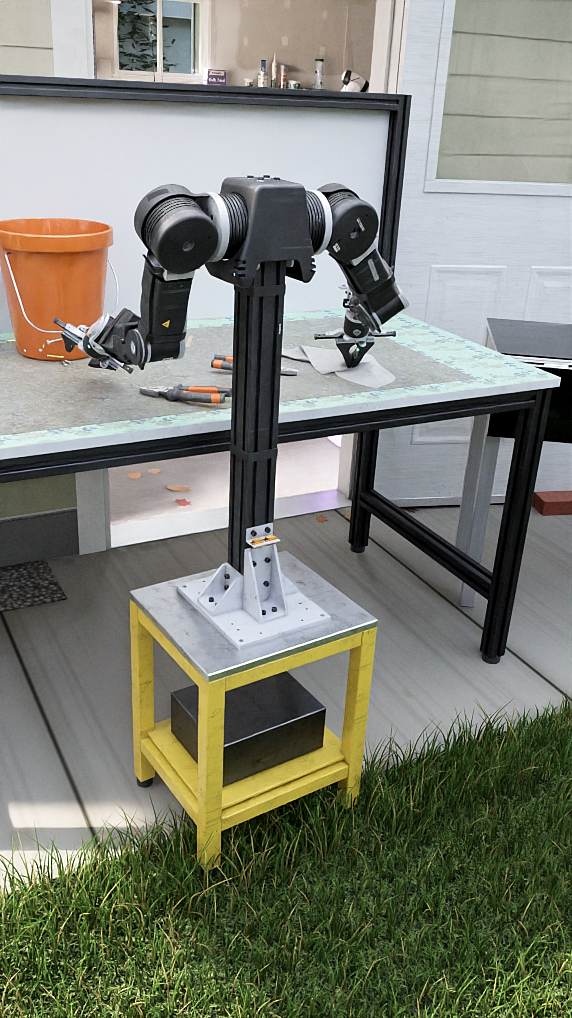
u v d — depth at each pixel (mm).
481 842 1864
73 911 1662
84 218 2207
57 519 2797
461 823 1861
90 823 1857
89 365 1895
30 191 2125
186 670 1617
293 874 1764
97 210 2213
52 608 2587
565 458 3345
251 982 1548
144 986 1533
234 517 1674
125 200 2235
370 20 8804
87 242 1920
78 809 1891
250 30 8339
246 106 2280
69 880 1709
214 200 1372
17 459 1592
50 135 2097
